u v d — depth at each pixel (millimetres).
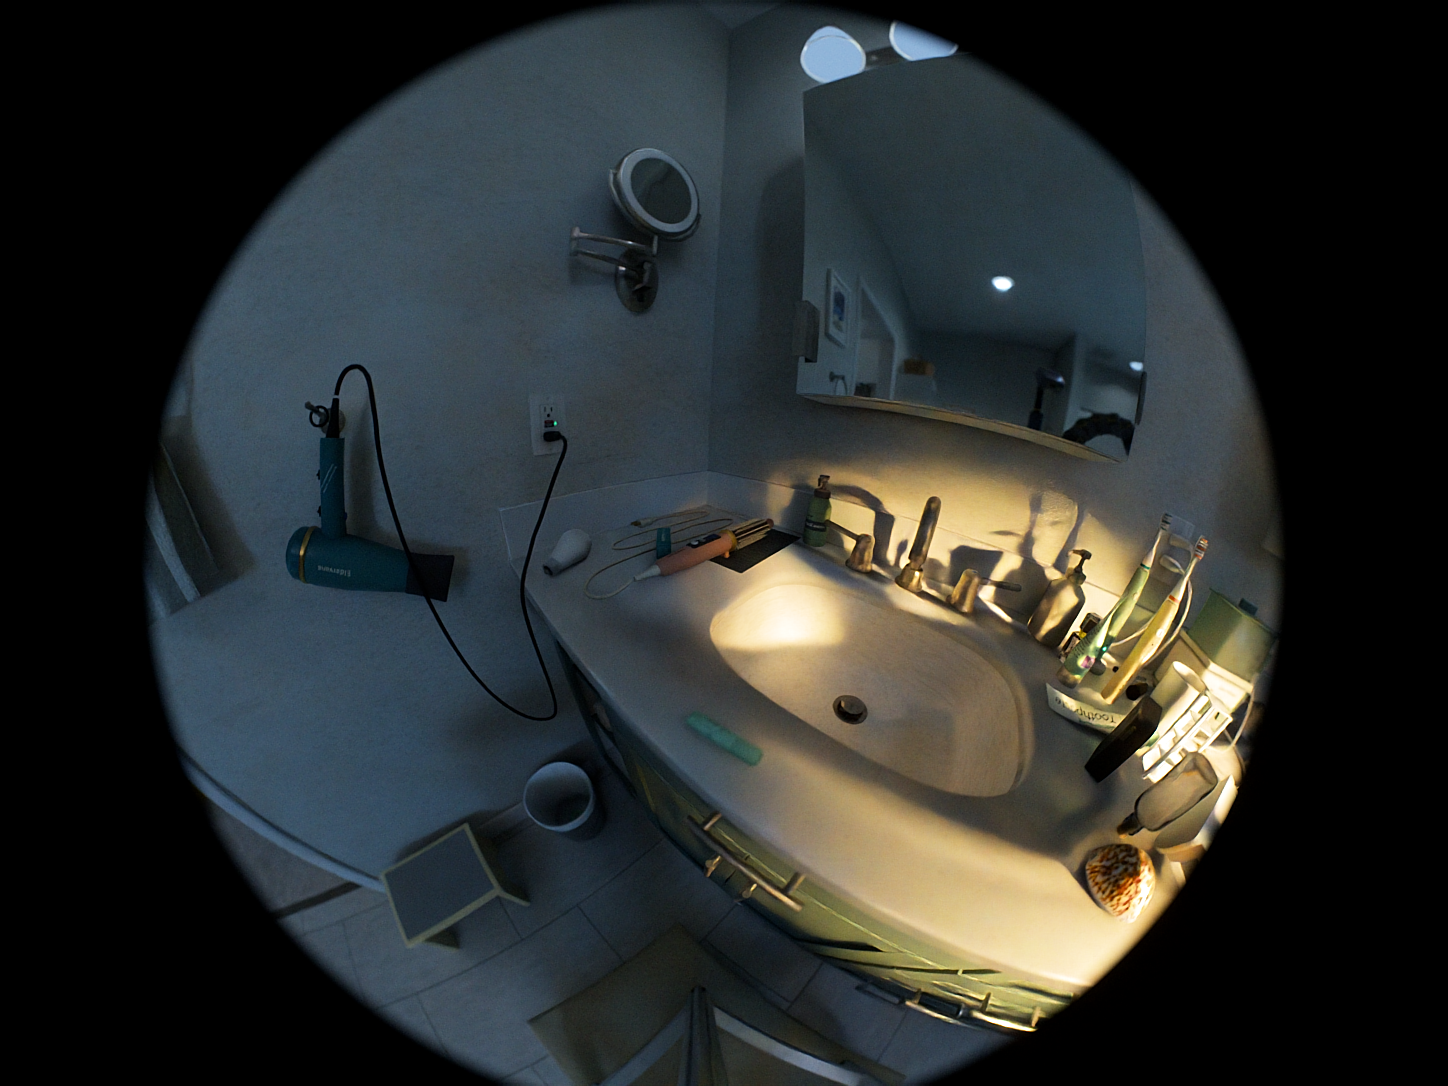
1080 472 265
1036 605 355
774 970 334
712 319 638
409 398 280
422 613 388
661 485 701
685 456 751
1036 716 198
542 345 401
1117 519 232
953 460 420
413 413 293
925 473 462
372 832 286
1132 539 215
